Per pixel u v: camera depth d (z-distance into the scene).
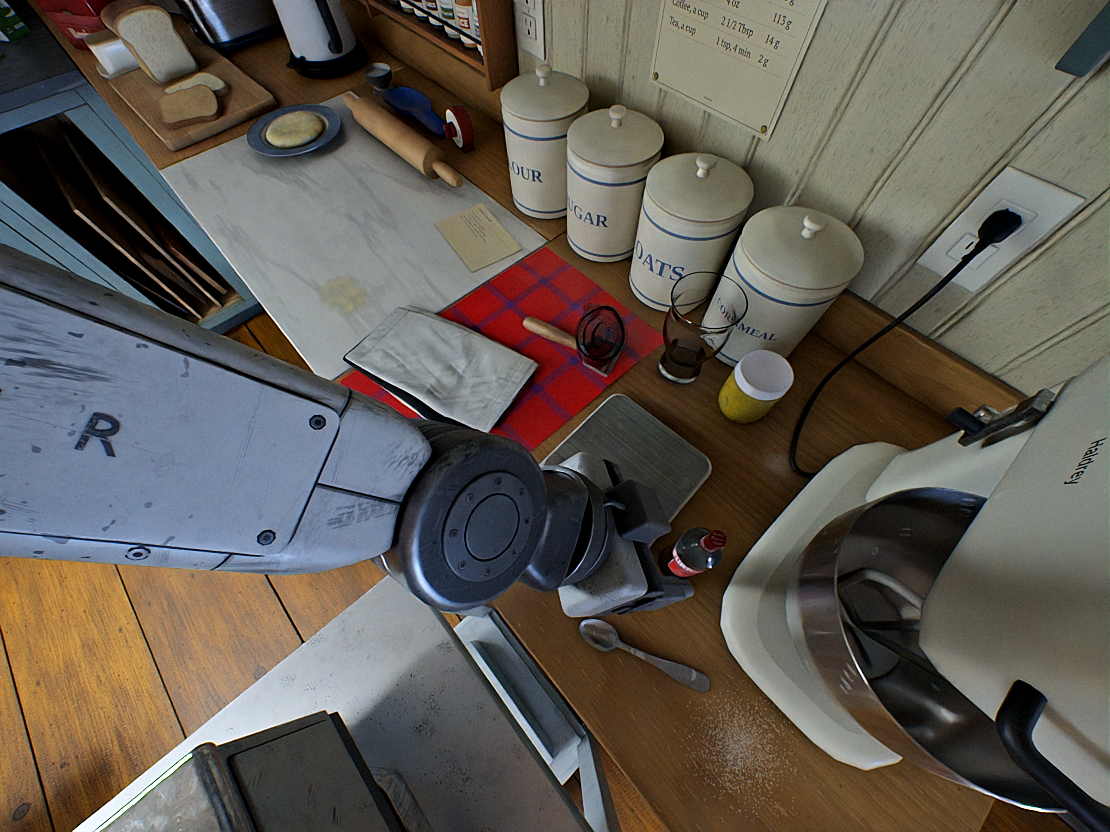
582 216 0.650
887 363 0.583
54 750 1.162
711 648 0.452
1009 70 0.360
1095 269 0.394
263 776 0.286
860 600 0.428
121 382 0.087
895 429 0.566
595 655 0.450
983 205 0.421
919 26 0.383
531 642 0.457
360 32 1.098
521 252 0.729
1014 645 0.188
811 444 0.558
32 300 0.077
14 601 1.338
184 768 0.257
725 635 0.440
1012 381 0.500
